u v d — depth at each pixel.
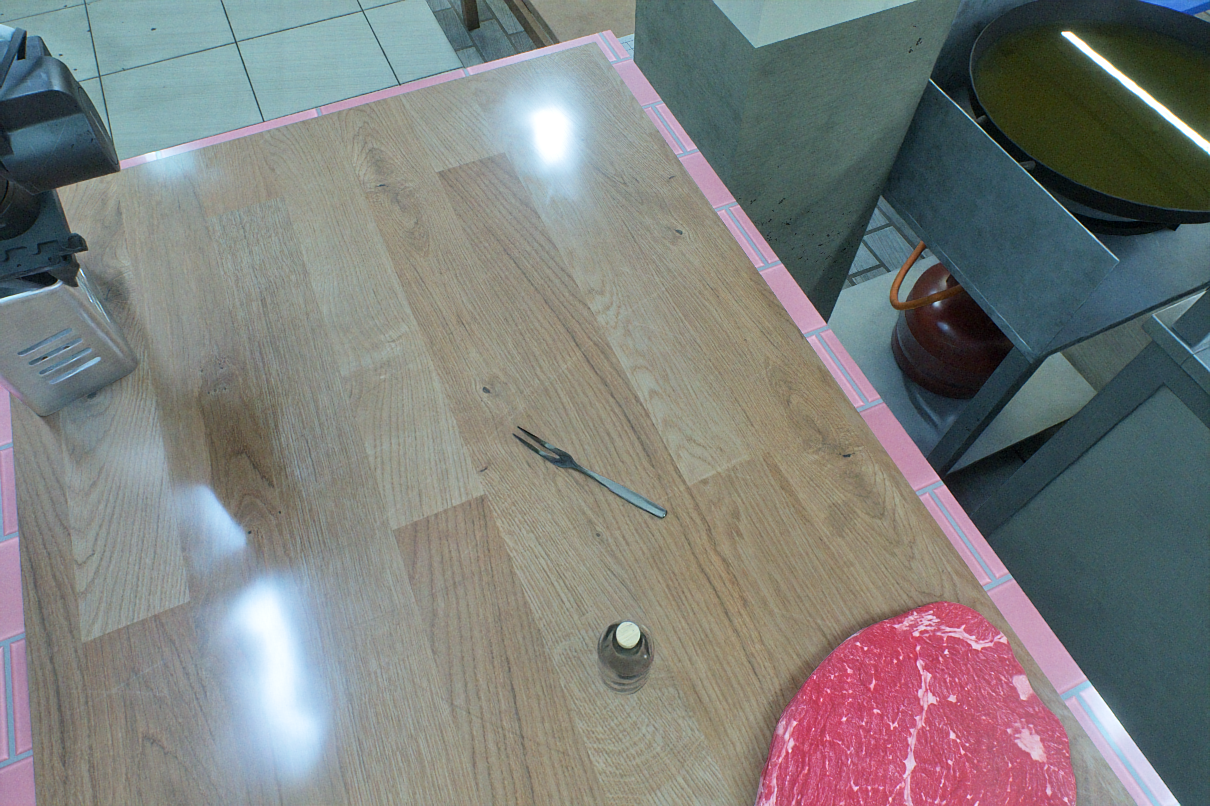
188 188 0.848
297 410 0.705
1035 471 1.071
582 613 0.612
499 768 0.554
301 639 0.600
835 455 0.685
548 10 1.778
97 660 0.591
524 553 0.637
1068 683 0.588
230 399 0.710
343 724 0.569
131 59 2.372
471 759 0.557
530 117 0.911
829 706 0.562
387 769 0.553
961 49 1.318
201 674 0.586
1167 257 1.195
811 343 0.748
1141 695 1.050
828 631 0.606
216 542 0.640
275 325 0.754
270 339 0.745
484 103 0.923
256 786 0.547
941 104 1.093
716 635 0.603
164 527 0.646
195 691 0.580
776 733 0.555
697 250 0.807
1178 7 1.800
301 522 0.649
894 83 1.047
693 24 1.001
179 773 0.551
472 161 0.872
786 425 0.700
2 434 0.692
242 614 0.609
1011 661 0.579
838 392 0.718
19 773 0.552
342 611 0.611
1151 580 0.964
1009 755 0.544
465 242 0.810
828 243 1.304
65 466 0.675
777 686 0.584
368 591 0.620
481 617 0.609
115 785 0.547
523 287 0.780
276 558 0.633
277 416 0.702
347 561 0.632
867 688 0.566
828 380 0.725
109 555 0.634
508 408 0.707
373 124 0.903
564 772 0.553
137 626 0.604
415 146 0.884
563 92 0.934
